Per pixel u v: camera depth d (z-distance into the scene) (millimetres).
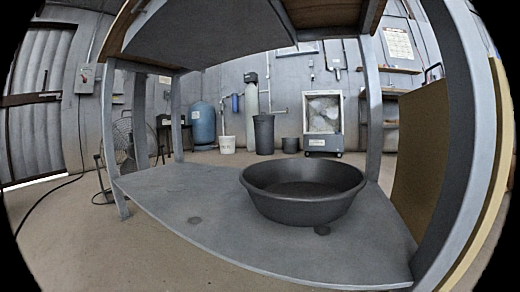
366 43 387
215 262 391
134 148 730
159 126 2235
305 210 239
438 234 72
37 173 521
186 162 877
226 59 588
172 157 2211
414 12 1071
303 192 422
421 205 223
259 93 2665
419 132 266
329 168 453
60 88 793
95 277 174
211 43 437
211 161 1889
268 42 459
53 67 592
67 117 916
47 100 621
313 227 264
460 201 52
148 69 657
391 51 1528
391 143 1803
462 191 52
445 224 66
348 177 373
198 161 1903
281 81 2459
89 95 1179
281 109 2536
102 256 270
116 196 519
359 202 326
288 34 407
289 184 484
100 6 800
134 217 574
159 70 724
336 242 209
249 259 195
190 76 2904
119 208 524
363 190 387
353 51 1842
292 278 153
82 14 614
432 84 179
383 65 1582
